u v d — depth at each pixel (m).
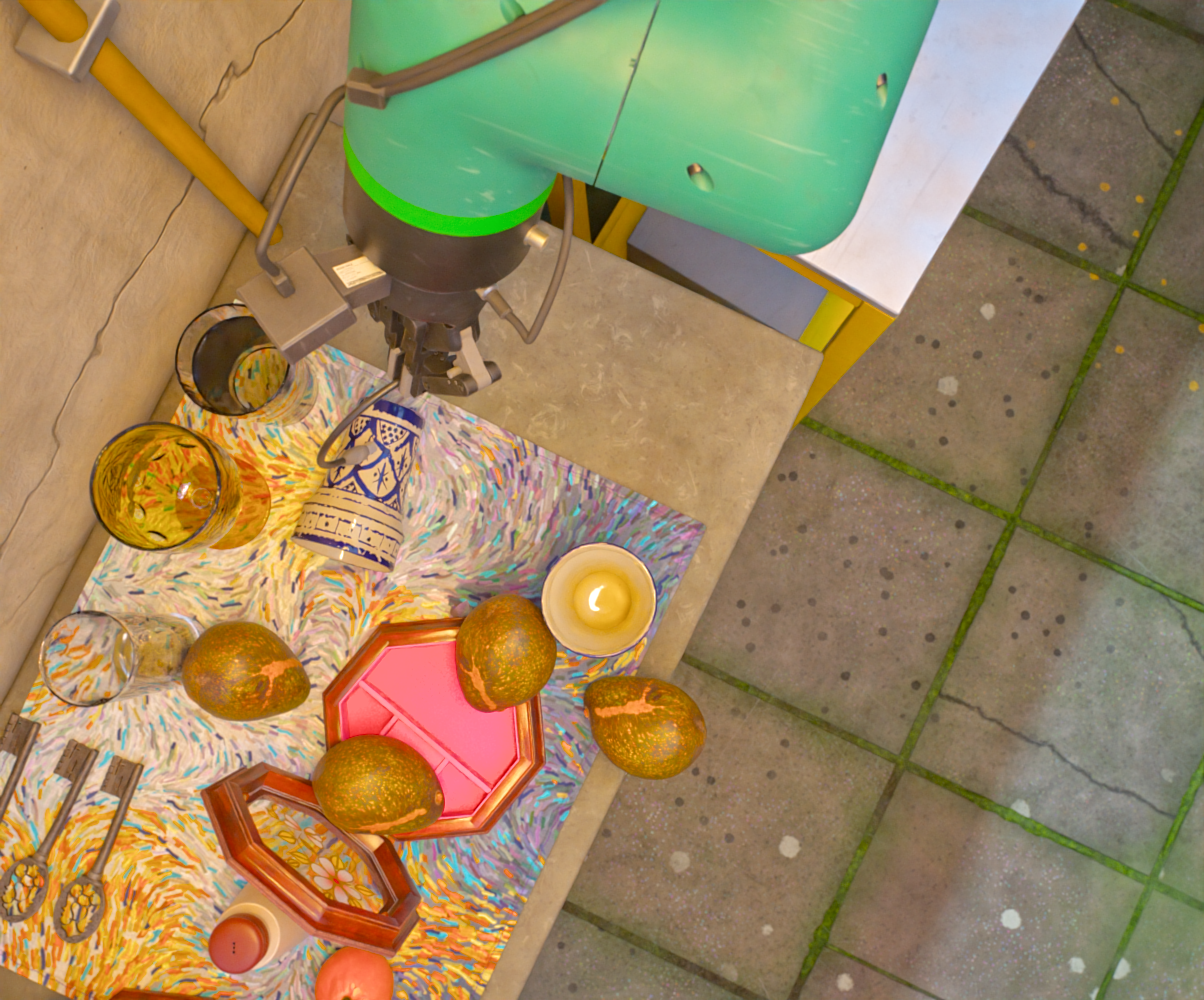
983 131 1.022
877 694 1.805
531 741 0.922
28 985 0.937
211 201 0.910
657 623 0.955
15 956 0.938
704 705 1.805
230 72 0.850
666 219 1.530
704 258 1.527
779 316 1.521
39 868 0.934
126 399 0.926
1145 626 1.811
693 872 1.788
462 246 0.585
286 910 0.754
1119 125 1.867
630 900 1.785
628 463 0.965
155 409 0.970
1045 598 1.815
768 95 0.478
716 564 0.959
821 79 0.479
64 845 0.943
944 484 1.829
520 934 0.939
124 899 0.940
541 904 0.941
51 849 0.937
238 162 0.922
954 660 1.809
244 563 0.958
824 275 1.022
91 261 0.792
